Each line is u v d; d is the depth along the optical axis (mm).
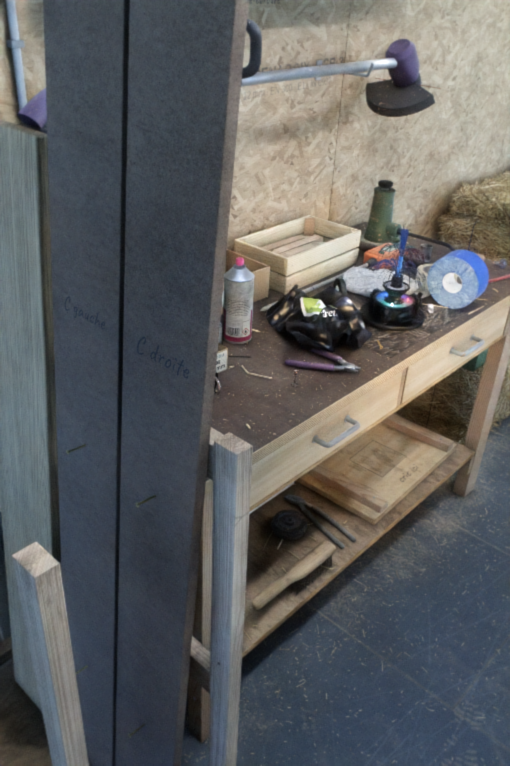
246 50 1702
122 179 880
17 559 736
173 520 1017
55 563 734
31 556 741
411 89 1975
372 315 1706
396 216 2533
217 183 767
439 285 1791
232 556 1003
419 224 2683
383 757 1599
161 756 1263
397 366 1538
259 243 1958
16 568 746
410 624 1925
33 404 1200
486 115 2736
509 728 1672
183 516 996
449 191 2757
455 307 1787
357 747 1617
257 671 1779
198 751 1594
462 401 2460
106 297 973
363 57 2041
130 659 1238
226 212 788
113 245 928
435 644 1871
